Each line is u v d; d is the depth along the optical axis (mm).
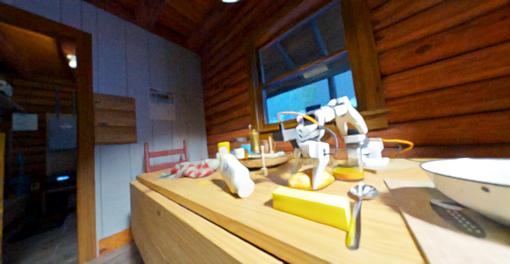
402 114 773
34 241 1503
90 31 1298
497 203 133
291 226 192
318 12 1143
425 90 728
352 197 258
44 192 2112
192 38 1940
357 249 141
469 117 638
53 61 2298
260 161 544
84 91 1220
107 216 1239
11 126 2181
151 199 465
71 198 2348
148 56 1649
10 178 2102
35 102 2369
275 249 177
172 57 1866
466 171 213
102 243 1186
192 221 284
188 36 2076
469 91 633
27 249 1373
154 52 1701
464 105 643
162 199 433
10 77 2048
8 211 1584
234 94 1715
